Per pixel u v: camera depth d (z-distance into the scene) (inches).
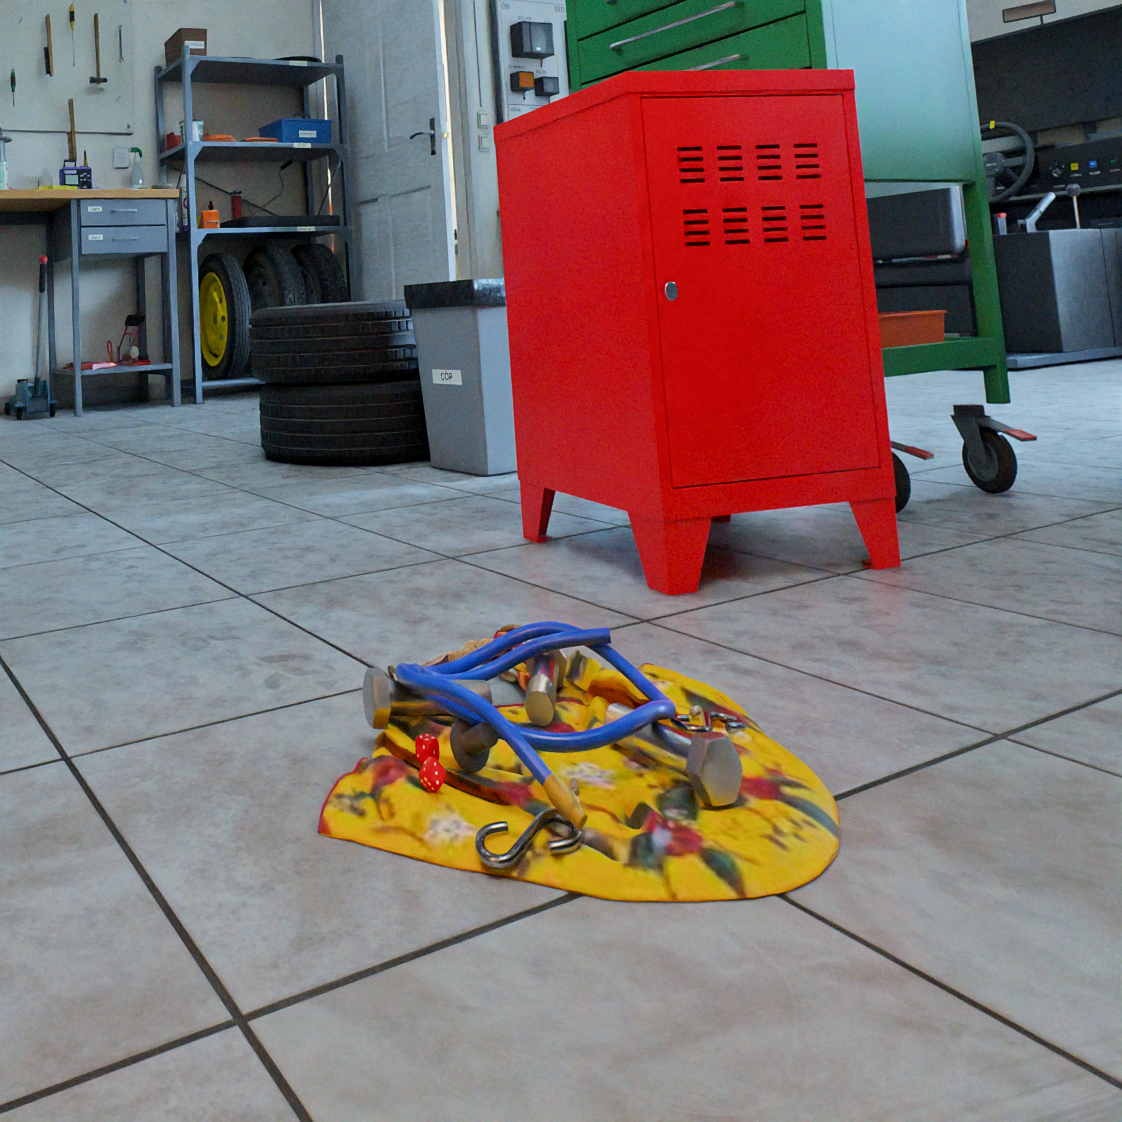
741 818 28.91
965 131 75.18
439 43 191.57
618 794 30.74
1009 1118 19.08
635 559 60.78
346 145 210.09
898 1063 20.58
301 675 44.60
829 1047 21.11
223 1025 22.96
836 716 37.17
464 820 29.90
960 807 30.33
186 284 211.81
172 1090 20.99
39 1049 22.41
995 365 74.00
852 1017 21.94
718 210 55.91
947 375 161.63
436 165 190.74
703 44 79.38
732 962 23.95
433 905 26.92
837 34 70.36
